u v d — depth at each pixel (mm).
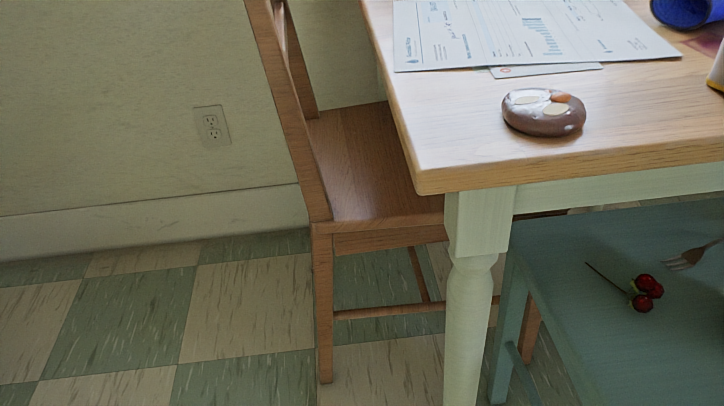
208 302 1297
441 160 409
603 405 554
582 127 429
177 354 1182
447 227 548
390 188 871
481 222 500
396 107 485
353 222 816
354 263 1361
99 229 1432
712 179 506
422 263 1340
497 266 1311
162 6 1104
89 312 1303
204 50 1169
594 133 421
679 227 744
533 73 509
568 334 621
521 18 617
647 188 507
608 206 1452
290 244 1438
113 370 1163
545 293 671
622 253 714
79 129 1263
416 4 686
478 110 464
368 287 1292
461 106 472
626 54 522
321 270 885
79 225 1419
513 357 874
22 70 1164
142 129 1277
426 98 489
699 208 771
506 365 945
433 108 474
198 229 1460
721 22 569
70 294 1357
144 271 1401
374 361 1126
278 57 649
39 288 1384
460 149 419
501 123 444
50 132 1262
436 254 1362
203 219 1440
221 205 1415
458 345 631
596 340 611
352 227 820
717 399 543
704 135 406
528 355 1069
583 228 759
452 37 586
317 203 796
